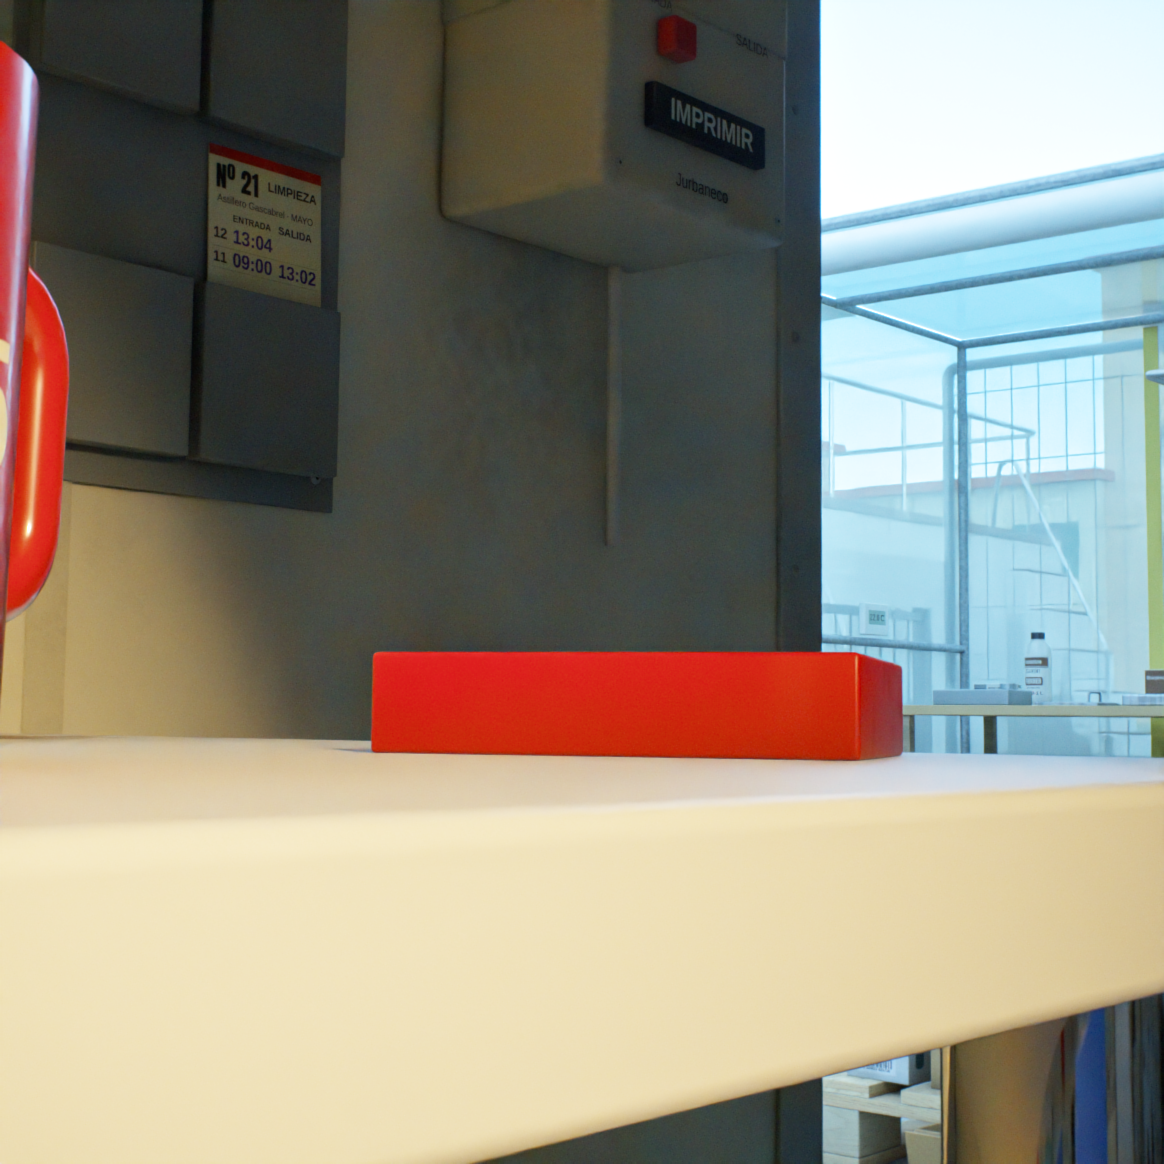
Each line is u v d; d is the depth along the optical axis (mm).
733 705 334
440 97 1225
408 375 1188
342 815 124
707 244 1269
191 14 1049
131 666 1014
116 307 999
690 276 1425
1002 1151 326
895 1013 170
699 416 1424
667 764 282
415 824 127
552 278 1301
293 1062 116
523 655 346
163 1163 108
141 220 1031
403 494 1178
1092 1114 323
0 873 102
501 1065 130
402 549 1175
